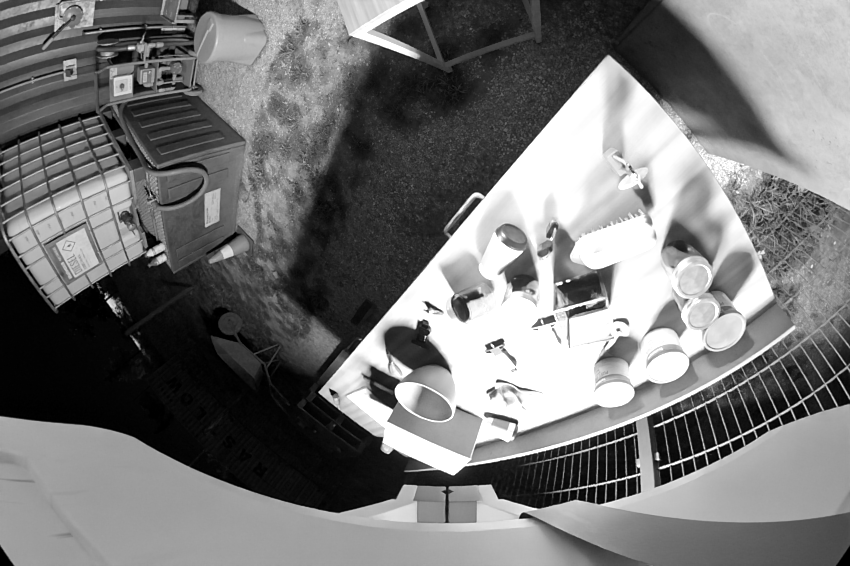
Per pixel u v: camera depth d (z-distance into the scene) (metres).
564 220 0.467
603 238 0.418
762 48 0.189
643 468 0.724
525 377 0.692
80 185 0.924
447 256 0.607
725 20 0.224
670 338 0.434
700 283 0.321
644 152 0.351
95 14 0.647
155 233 1.731
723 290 0.372
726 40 0.266
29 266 0.672
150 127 1.339
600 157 0.389
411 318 0.749
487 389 0.776
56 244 0.841
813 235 0.509
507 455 0.805
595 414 0.635
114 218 1.253
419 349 0.802
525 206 0.485
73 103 0.956
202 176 1.674
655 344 0.449
